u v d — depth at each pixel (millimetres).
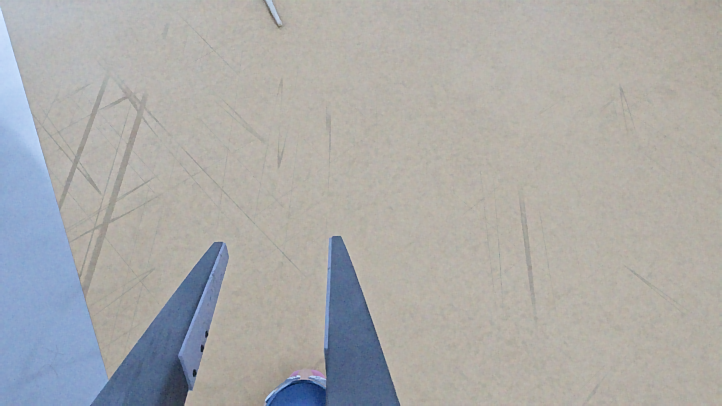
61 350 1248
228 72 654
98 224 554
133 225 552
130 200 567
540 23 678
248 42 678
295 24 692
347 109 619
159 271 526
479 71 642
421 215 547
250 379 471
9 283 1337
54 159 597
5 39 1773
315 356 480
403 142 593
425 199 556
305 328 493
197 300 175
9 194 1468
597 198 550
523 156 579
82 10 718
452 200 555
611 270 511
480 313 494
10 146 1551
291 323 495
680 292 498
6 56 1733
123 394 139
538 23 679
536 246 526
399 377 468
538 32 671
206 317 178
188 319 166
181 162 590
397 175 572
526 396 457
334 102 625
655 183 557
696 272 507
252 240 539
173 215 557
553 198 552
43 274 1346
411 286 510
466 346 480
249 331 493
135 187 575
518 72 639
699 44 652
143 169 587
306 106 623
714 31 662
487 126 601
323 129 606
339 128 606
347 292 175
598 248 523
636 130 591
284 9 707
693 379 460
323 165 582
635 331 482
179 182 577
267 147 596
